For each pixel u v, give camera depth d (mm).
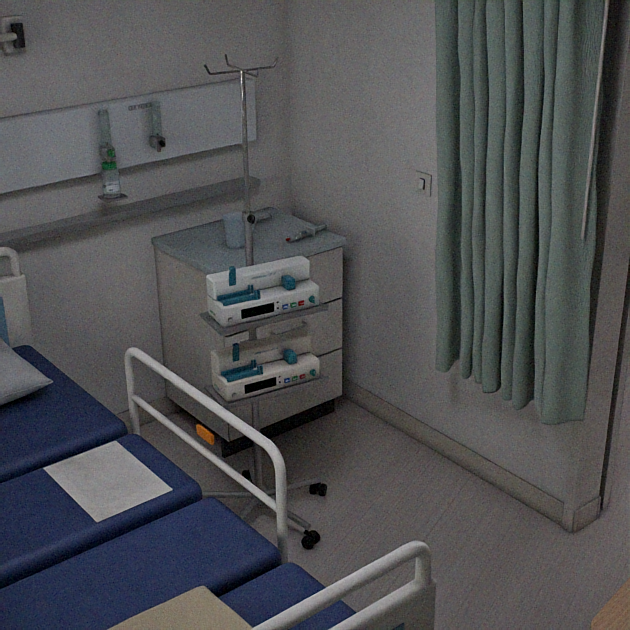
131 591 2439
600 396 3538
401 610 2117
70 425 3150
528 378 3527
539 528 3748
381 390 4438
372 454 4216
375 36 3862
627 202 3253
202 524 2680
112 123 3813
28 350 3628
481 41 3146
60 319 4022
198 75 4067
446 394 4097
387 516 3823
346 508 3871
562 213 3099
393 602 2106
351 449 4253
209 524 2680
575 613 3329
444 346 3739
